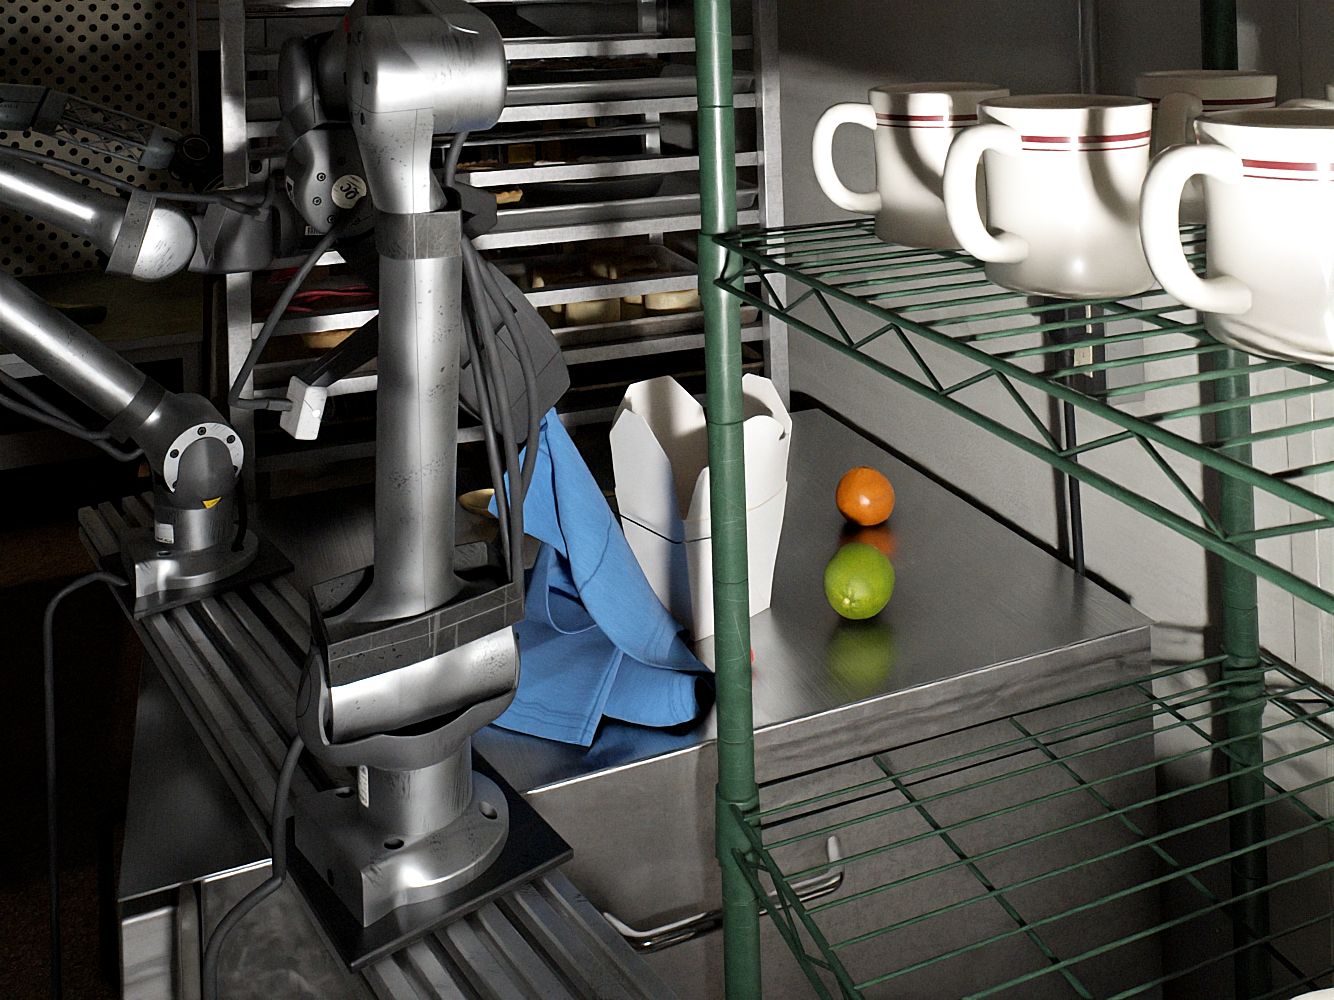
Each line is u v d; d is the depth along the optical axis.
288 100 0.817
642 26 2.024
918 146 0.708
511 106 1.491
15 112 2.418
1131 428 0.416
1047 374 0.468
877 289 1.514
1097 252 0.577
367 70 0.613
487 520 1.232
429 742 0.678
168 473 1.020
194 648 0.945
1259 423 0.956
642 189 1.668
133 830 0.775
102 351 1.031
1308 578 0.914
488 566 0.742
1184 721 0.840
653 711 0.865
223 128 1.340
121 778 2.358
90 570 3.264
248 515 1.263
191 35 3.483
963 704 0.928
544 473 0.948
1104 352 1.060
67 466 4.044
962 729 0.841
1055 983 0.954
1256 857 0.918
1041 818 0.952
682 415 1.103
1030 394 1.230
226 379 1.918
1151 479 1.071
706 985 0.849
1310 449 0.909
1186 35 1.018
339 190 0.822
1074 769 0.964
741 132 1.899
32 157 0.995
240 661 0.926
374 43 0.614
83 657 2.815
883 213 0.729
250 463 1.343
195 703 0.878
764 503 1.005
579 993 0.620
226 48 1.342
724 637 0.772
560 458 0.932
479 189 1.196
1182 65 1.023
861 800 0.895
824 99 1.634
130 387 1.035
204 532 1.053
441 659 0.681
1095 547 1.143
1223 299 0.480
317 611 0.678
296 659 0.952
